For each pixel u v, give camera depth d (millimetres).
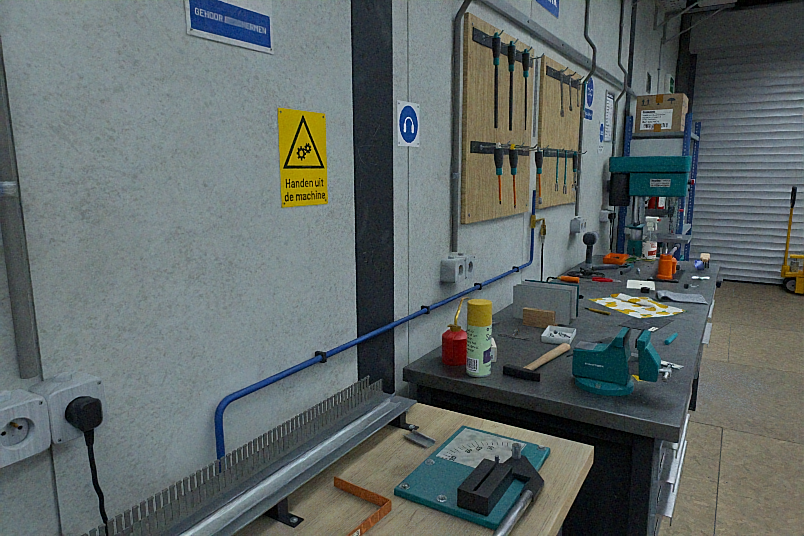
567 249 3136
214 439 1048
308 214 1220
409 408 1339
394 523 917
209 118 973
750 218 6794
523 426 1466
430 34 1606
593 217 3627
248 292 1088
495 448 1132
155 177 894
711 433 3019
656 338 1806
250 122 1054
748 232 6827
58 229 774
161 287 921
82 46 780
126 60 836
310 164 1207
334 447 1051
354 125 1329
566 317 1904
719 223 6972
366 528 895
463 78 1809
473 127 1873
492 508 928
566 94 2782
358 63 1320
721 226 6966
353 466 1092
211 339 1020
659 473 1329
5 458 692
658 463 1303
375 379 1509
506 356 1636
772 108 6512
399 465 1095
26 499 769
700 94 6867
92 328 827
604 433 1317
